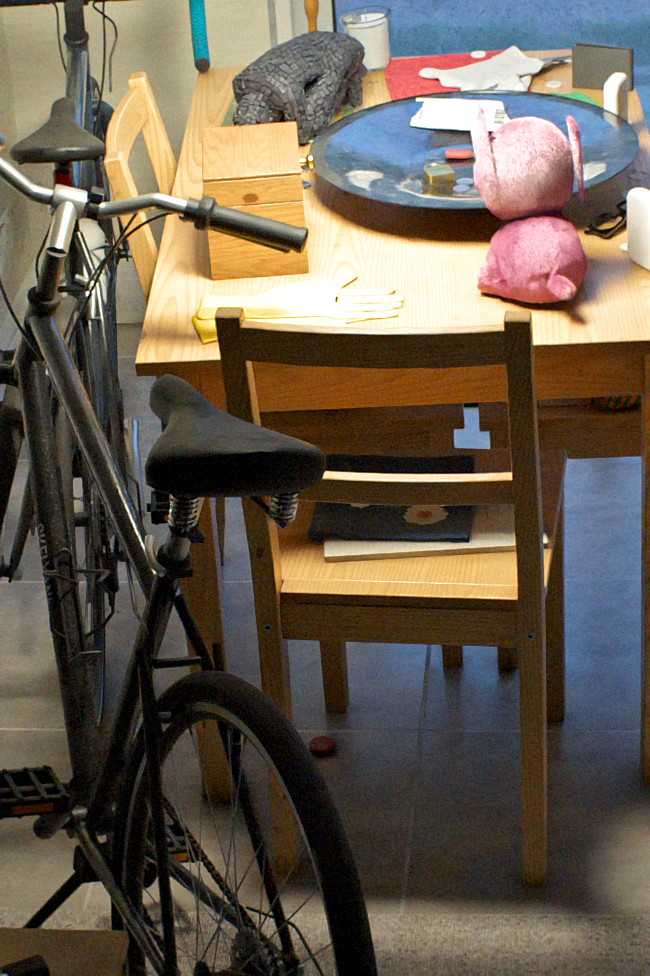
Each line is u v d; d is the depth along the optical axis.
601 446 3.512
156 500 3.846
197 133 3.811
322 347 2.815
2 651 3.850
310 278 3.273
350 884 2.308
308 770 2.380
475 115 3.107
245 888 3.269
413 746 3.543
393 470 3.282
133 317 4.933
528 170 3.078
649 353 3.071
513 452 2.888
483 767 3.484
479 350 2.792
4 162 3.028
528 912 3.182
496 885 3.239
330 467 3.292
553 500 3.266
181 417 2.569
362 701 3.657
